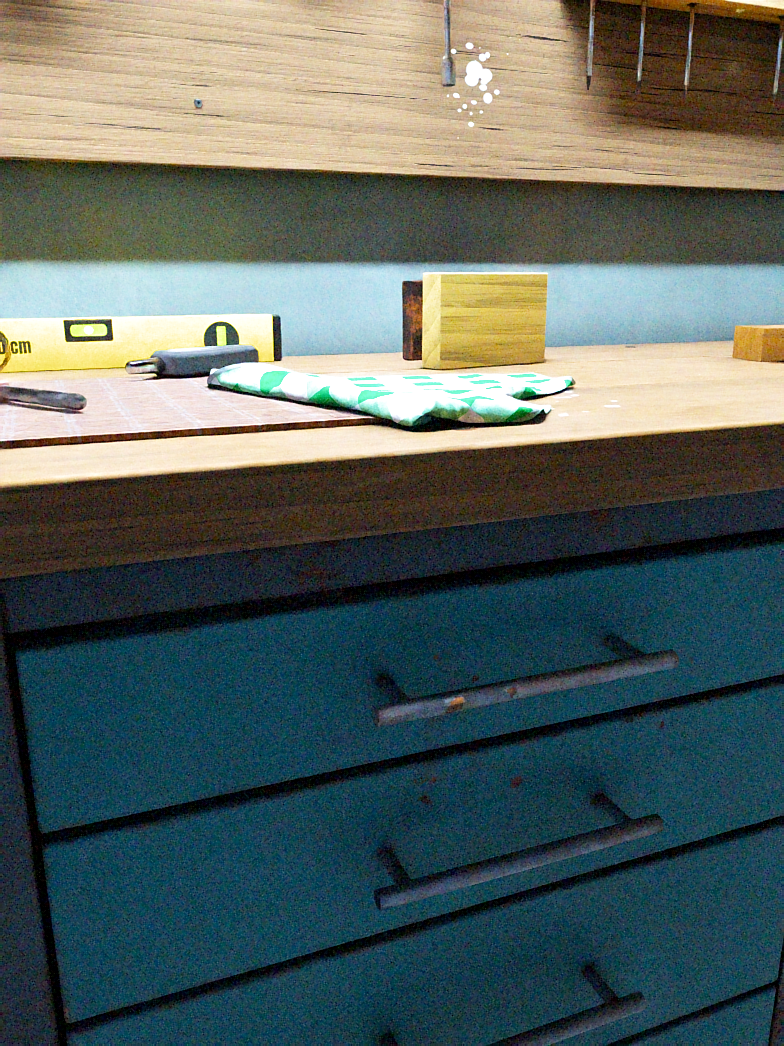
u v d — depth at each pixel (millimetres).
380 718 472
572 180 1071
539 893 612
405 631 515
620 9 1039
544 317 918
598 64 1046
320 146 950
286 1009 553
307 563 488
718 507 591
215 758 490
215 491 422
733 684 630
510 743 567
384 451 453
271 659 487
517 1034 588
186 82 885
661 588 581
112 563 413
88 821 471
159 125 885
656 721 610
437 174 1006
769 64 1134
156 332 899
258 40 900
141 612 460
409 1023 595
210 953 521
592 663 575
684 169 1126
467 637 533
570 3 1014
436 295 843
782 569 618
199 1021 530
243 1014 541
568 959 637
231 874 513
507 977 619
